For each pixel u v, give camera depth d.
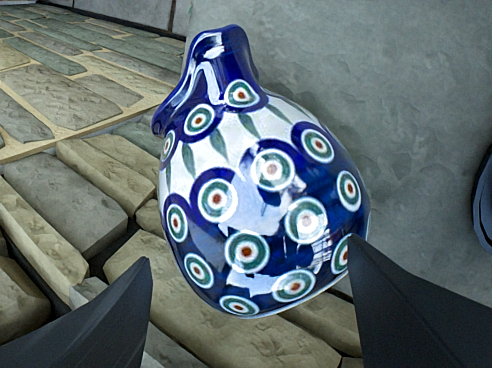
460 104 0.112
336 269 0.094
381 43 0.146
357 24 0.155
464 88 0.110
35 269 0.249
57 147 0.423
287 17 0.187
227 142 0.132
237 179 0.120
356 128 0.162
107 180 0.352
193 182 0.133
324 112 0.177
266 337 0.170
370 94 0.154
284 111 0.137
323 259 0.094
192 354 0.173
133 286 0.076
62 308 0.216
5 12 1.459
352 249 0.064
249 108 0.143
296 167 0.113
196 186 0.131
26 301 0.197
